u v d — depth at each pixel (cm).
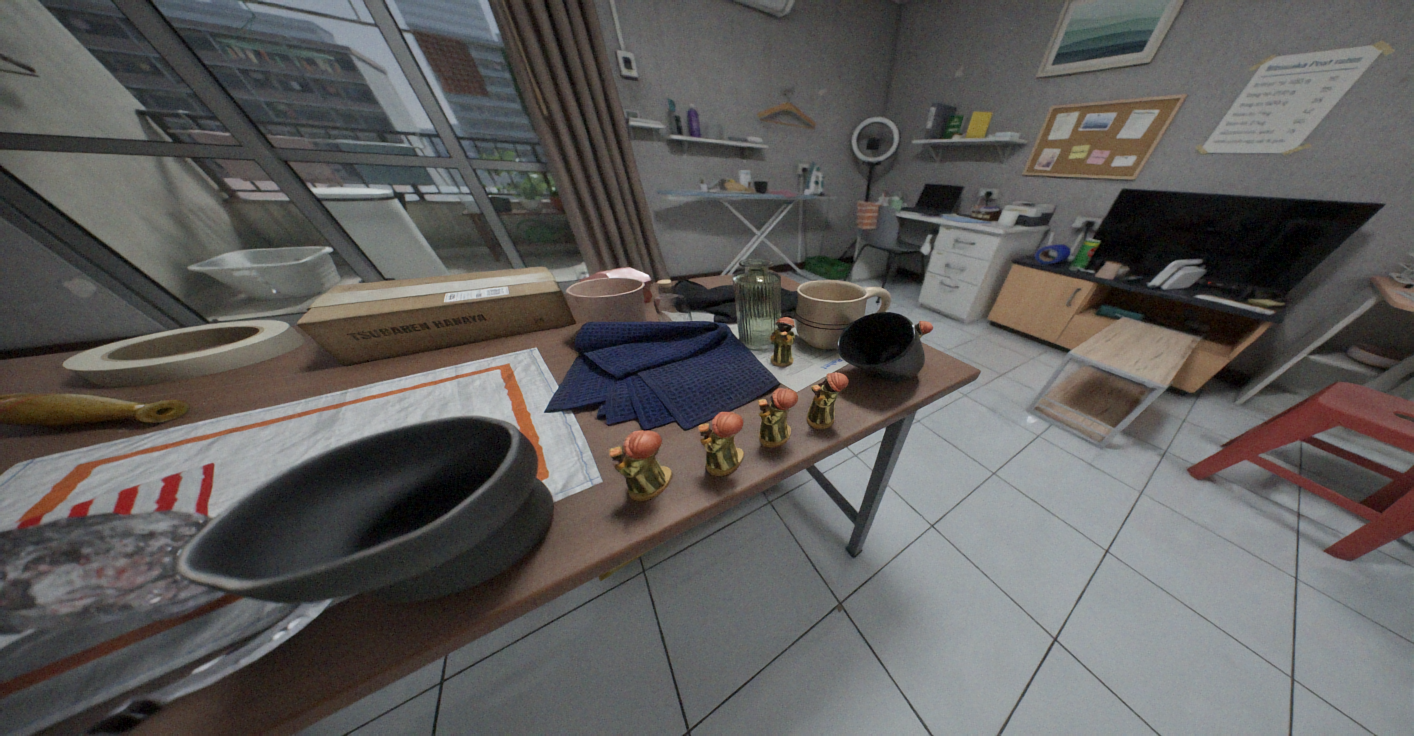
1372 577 79.9
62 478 21.7
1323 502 99.2
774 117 216.3
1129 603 71.6
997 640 64.4
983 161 215.0
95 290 118.8
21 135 100.1
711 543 77.6
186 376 31.1
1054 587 73.5
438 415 28.8
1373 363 117.9
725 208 231.0
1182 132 146.5
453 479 19.2
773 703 54.9
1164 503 95.4
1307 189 127.3
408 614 16.6
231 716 13.3
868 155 274.0
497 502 15.1
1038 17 170.9
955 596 70.7
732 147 211.9
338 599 16.8
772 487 92.2
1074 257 181.1
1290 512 95.3
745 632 63.1
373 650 15.3
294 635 15.6
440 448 18.7
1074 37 162.3
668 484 24.2
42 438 24.4
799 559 75.6
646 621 63.7
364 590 12.8
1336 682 61.8
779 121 219.4
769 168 233.0
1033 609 69.5
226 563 12.3
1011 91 190.6
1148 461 110.1
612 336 36.9
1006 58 187.2
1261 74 126.3
